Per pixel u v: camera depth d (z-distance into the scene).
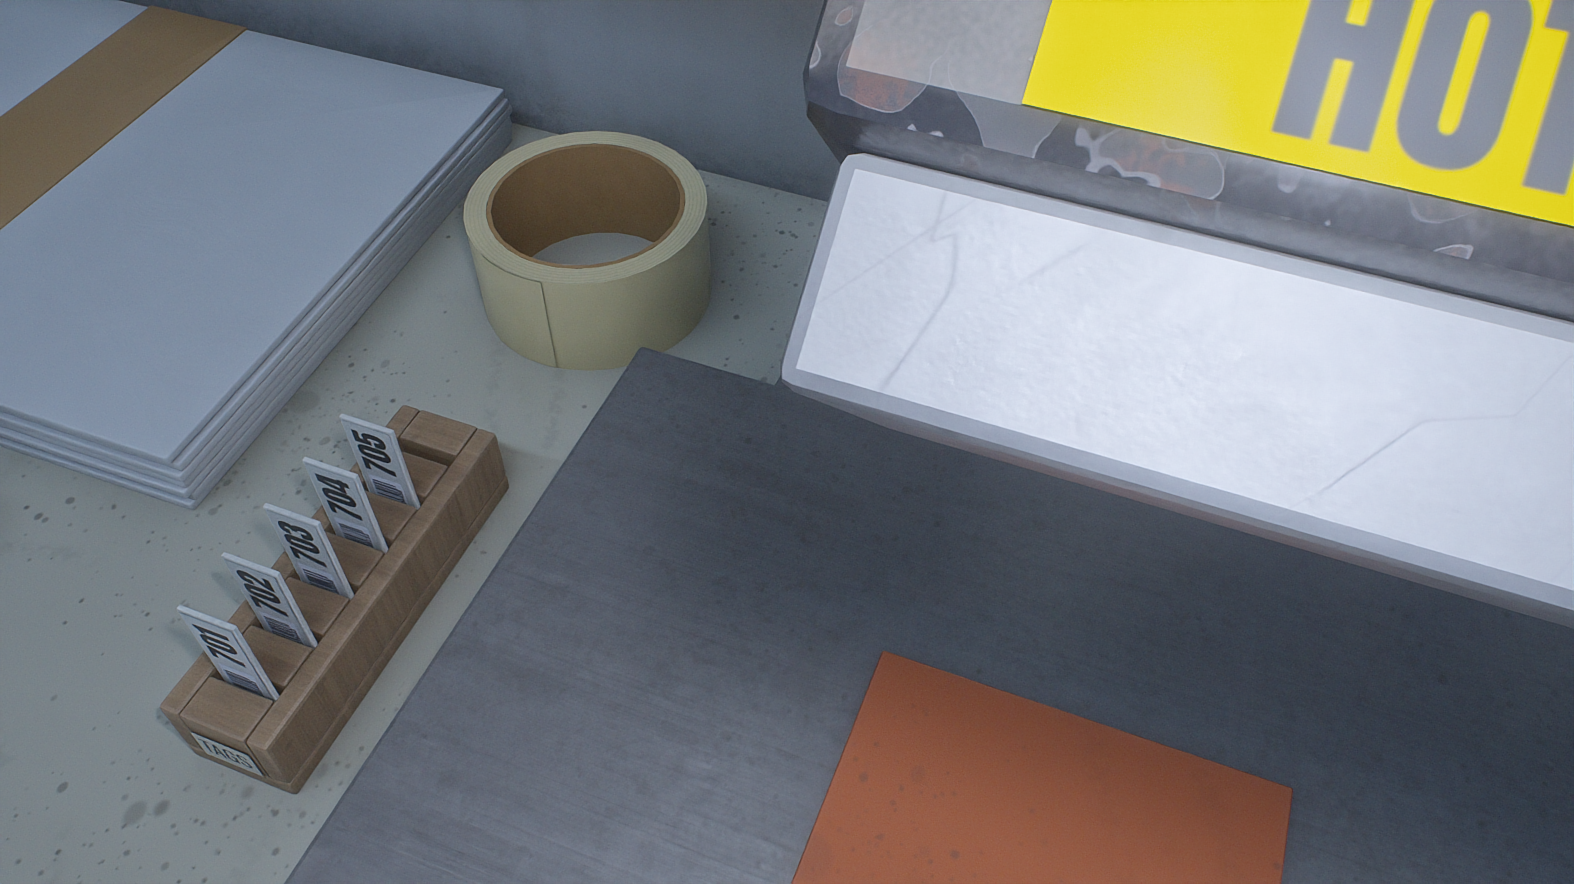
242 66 0.604
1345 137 0.092
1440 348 0.095
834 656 0.339
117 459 0.454
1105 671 0.337
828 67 0.103
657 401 0.401
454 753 0.319
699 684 0.333
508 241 0.534
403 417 0.451
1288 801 0.309
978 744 0.319
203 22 0.628
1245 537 0.367
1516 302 0.094
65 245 0.515
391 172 0.550
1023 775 0.313
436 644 0.425
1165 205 0.099
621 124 0.605
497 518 0.461
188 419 0.452
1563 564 0.093
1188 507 0.104
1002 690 0.329
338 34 0.632
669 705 0.329
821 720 0.326
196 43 0.615
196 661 0.384
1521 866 0.302
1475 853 0.304
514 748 0.320
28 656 0.421
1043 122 0.098
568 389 0.505
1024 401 0.102
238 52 0.612
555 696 0.330
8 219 0.525
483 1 0.582
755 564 0.359
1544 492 0.093
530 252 0.556
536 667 0.336
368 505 0.398
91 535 0.454
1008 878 0.296
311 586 0.402
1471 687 0.334
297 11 0.631
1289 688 0.334
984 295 0.103
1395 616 0.349
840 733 0.324
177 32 0.622
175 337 0.480
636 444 0.388
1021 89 0.099
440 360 0.515
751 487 0.378
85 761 0.396
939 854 0.300
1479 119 0.090
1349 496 0.096
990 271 0.103
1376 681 0.335
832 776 0.316
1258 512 0.098
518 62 0.601
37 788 0.390
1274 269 0.098
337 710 0.397
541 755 0.319
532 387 0.505
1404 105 0.091
